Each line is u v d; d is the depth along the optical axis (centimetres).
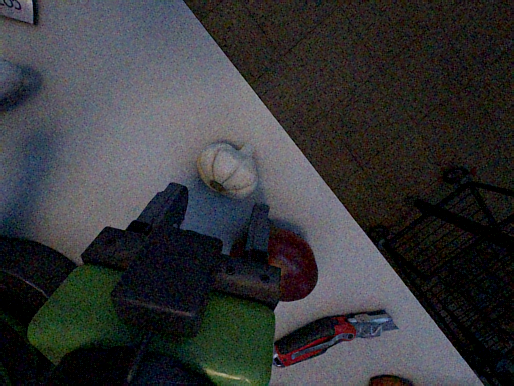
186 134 24.3
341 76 105.7
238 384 9.0
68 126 23.3
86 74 22.4
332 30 101.1
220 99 23.8
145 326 9.3
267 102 106.0
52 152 23.8
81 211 25.4
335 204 27.3
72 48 21.8
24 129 23.1
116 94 23.0
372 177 117.8
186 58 22.7
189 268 9.5
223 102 23.8
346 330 29.0
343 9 99.5
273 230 24.0
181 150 24.6
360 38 102.6
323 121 109.7
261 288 11.8
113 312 9.7
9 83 19.4
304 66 103.6
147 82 22.9
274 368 32.2
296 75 104.2
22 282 21.8
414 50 105.3
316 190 26.7
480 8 103.2
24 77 22.1
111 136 23.8
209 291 9.8
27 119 22.9
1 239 24.7
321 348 28.9
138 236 12.6
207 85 23.4
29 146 23.5
